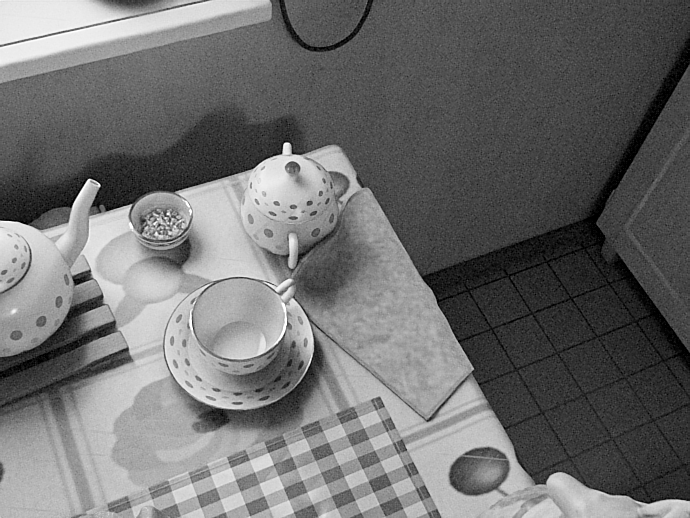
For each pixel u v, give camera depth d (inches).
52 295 29.37
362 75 45.20
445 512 30.41
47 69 34.50
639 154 63.17
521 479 31.22
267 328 32.83
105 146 41.22
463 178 58.74
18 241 29.03
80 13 35.41
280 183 33.02
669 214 62.59
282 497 30.11
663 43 55.68
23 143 38.79
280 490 30.24
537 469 63.02
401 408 32.44
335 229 34.76
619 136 63.73
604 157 65.50
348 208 36.57
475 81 50.06
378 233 36.40
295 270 33.27
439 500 30.63
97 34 34.85
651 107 62.18
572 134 60.35
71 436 30.61
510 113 54.57
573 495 17.06
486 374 66.89
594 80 55.72
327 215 33.77
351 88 45.68
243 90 42.20
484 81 50.46
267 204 32.86
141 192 45.17
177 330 32.53
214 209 36.64
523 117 55.64
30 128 38.25
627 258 68.40
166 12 35.94
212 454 30.75
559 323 70.10
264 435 31.33
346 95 45.97
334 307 34.38
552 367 67.80
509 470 31.35
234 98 42.39
